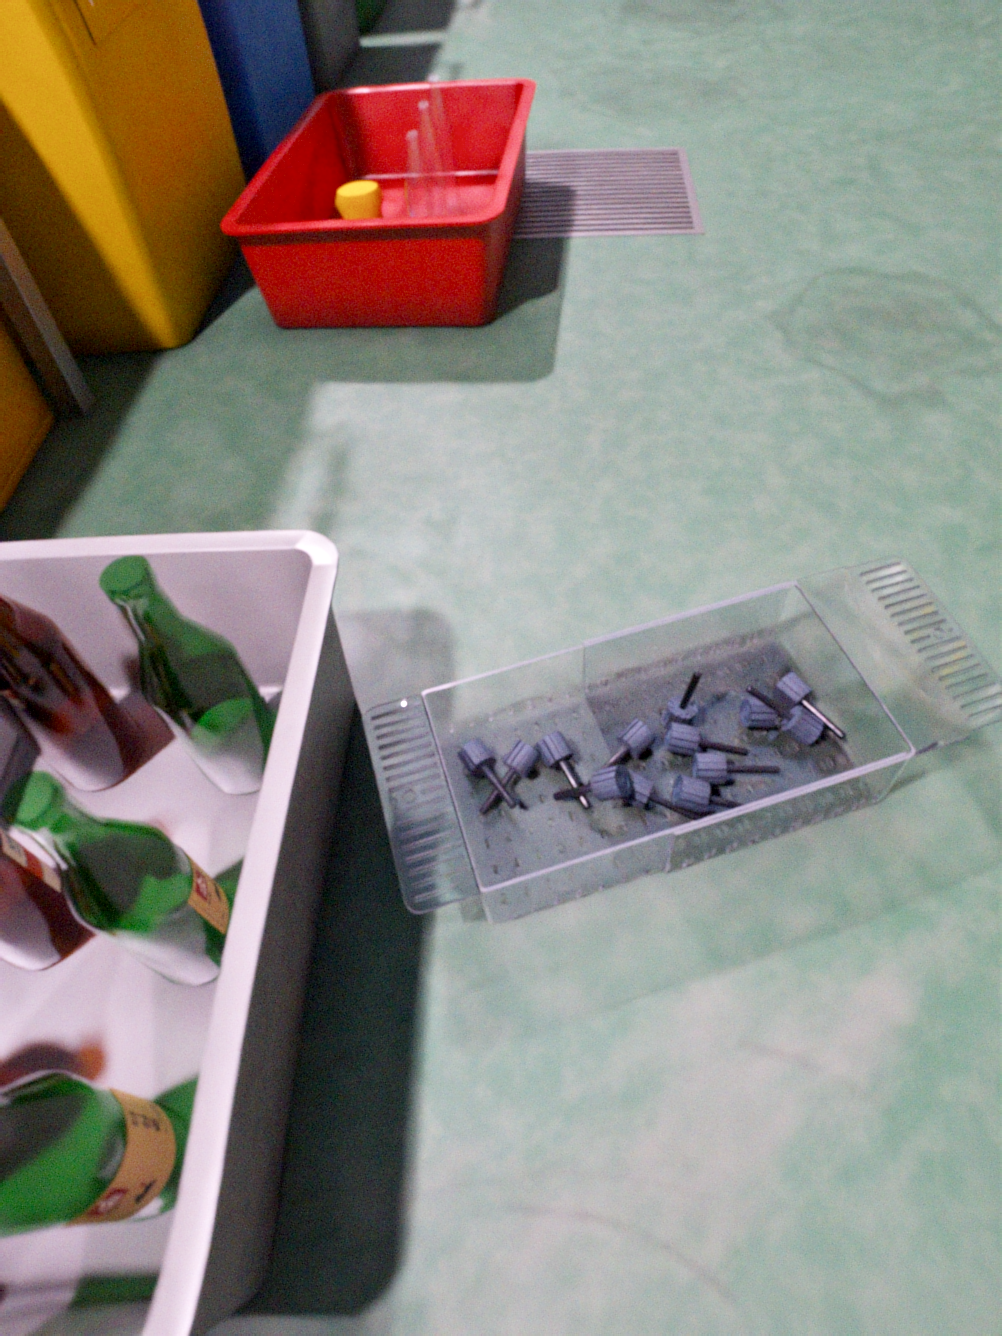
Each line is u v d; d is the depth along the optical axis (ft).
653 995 1.663
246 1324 1.372
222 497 2.698
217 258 3.476
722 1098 1.534
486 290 3.040
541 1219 1.434
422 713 1.854
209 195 3.347
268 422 2.921
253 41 3.686
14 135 2.565
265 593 1.900
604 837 1.876
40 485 2.825
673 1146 1.491
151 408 3.037
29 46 2.373
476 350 3.084
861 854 1.801
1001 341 2.896
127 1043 1.655
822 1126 1.483
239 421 2.939
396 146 3.900
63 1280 1.417
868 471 2.524
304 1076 1.621
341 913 1.820
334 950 1.772
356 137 3.884
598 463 2.648
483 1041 1.637
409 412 2.890
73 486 2.803
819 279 3.209
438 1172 1.497
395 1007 1.690
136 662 2.126
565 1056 1.607
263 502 2.666
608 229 3.570
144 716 2.157
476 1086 1.587
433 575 2.413
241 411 2.975
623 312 3.158
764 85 4.578
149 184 2.841
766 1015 1.619
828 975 1.654
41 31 2.345
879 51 4.749
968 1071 1.510
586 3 5.846
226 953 1.260
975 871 1.750
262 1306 1.383
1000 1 4.831
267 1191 1.404
